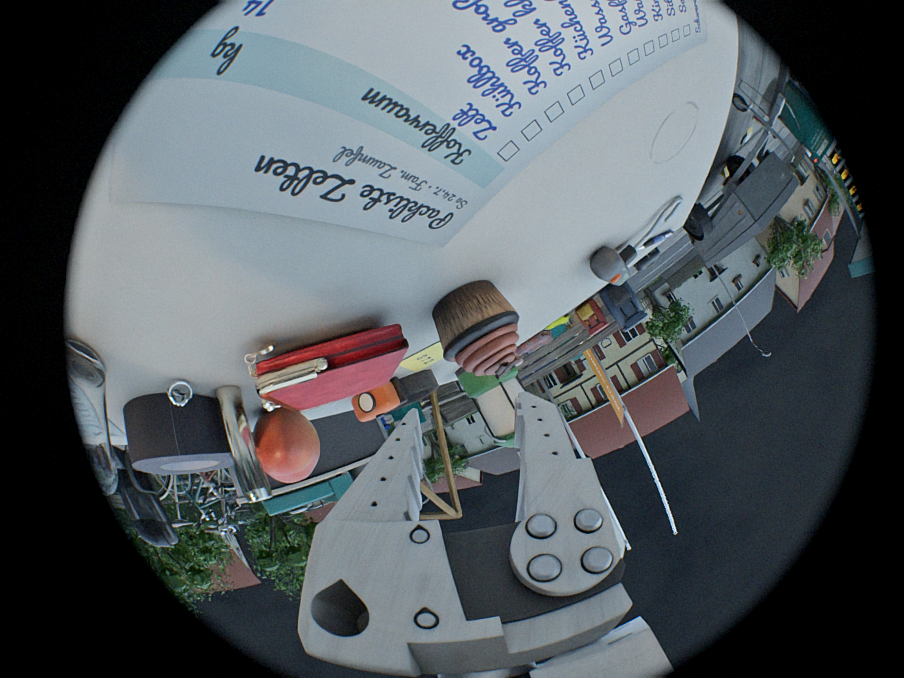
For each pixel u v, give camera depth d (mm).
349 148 55
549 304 363
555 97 65
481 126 68
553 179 115
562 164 106
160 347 56
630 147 109
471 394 457
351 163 60
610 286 2028
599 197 150
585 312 2146
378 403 270
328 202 67
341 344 132
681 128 100
